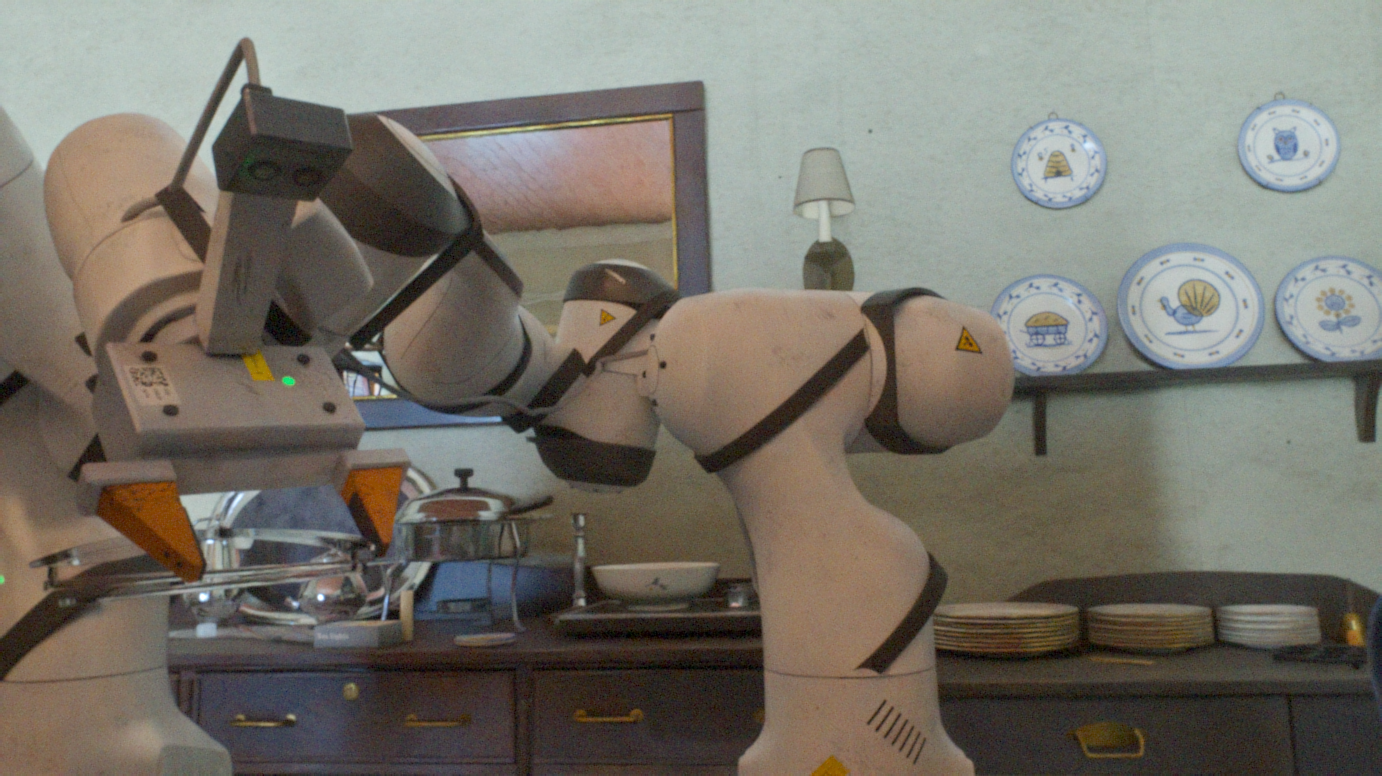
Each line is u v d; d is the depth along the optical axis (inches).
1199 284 81.14
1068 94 85.35
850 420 25.64
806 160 80.59
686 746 63.05
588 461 36.22
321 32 96.99
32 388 29.21
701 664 63.13
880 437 26.14
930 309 26.92
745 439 24.85
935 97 87.05
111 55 100.24
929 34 87.88
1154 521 79.80
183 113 98.10
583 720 62.87
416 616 86.11
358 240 22.78
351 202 22.43
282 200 17.62
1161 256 81.81
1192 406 80.53
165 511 15.75
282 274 19.82
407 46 95.39
